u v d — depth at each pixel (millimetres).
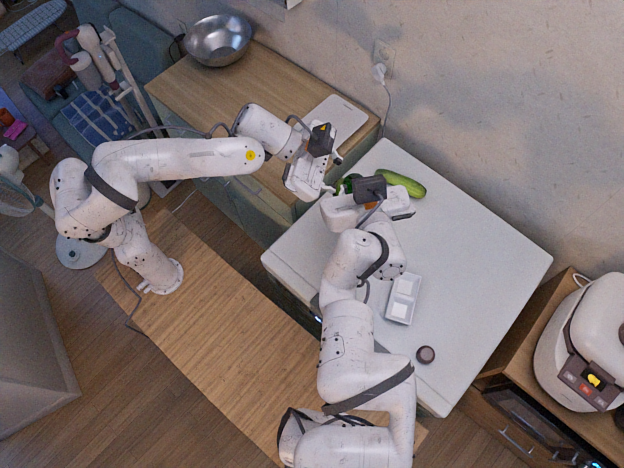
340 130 1359
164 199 2285
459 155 1261
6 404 1448
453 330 1055
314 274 1136
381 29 1113
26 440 1719
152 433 1748
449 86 1090
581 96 820
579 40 735
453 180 1371
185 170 782
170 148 776
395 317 1062
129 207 733
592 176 941
